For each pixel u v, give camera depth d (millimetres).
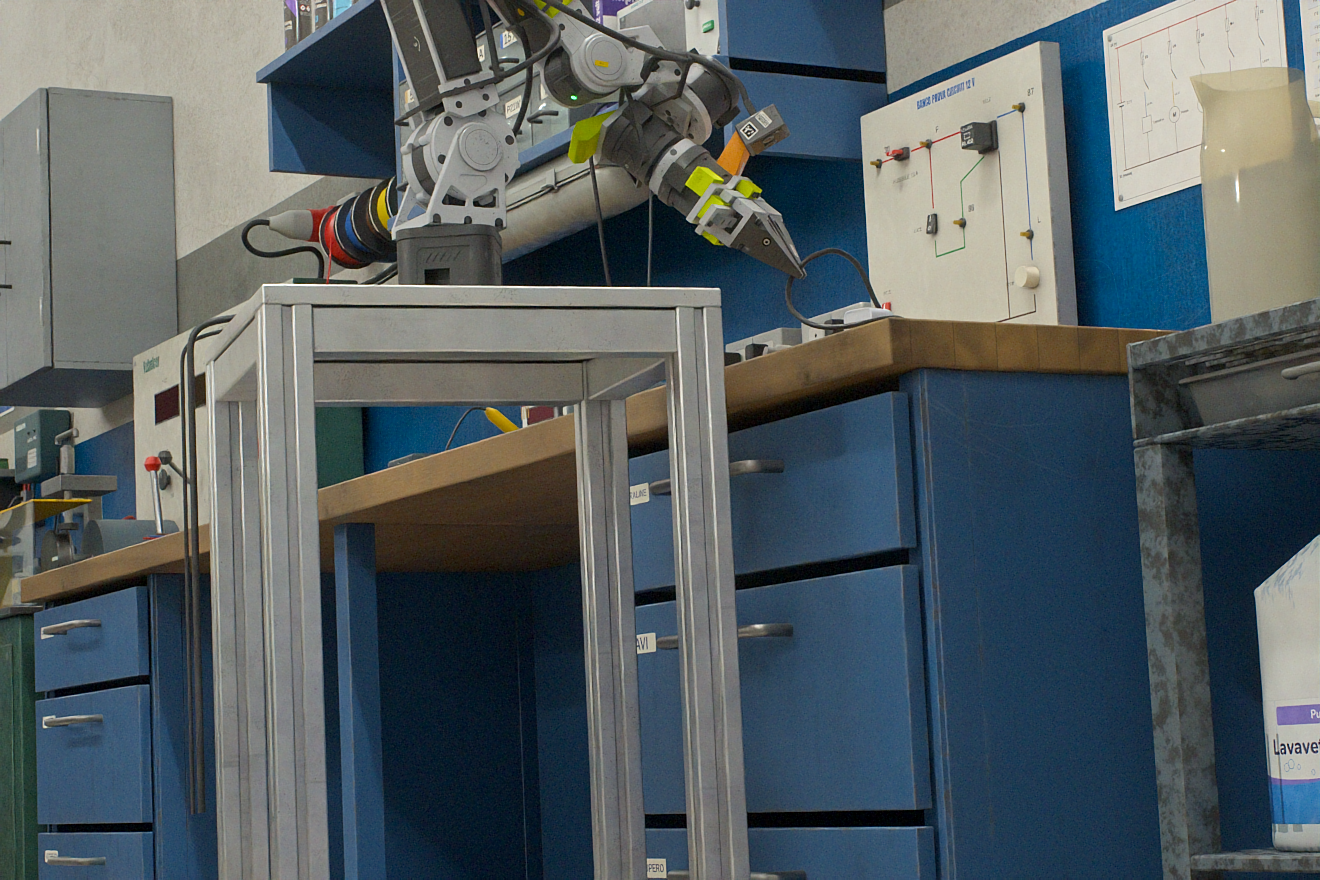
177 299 5966
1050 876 2250
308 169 4820
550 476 2950
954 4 3376
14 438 6785
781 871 2350
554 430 2769
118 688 4067
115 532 4915
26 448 6688
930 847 2214
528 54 2452
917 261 3326
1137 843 2298
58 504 4870
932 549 2238
